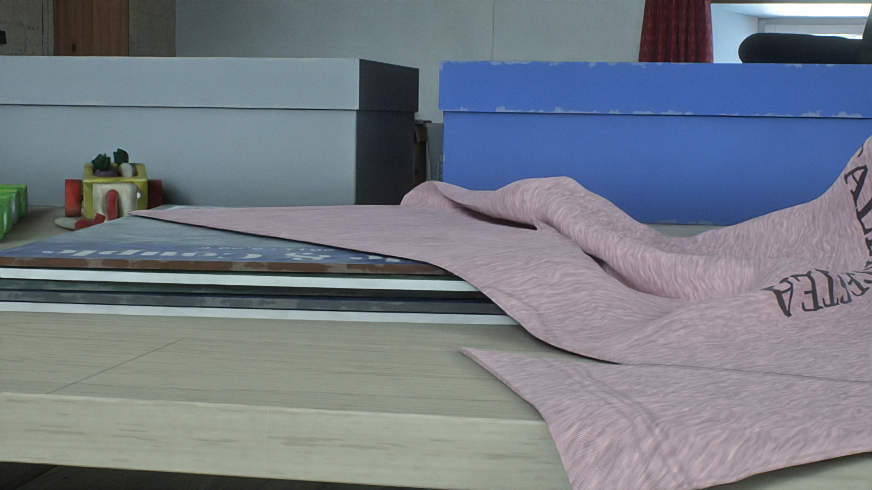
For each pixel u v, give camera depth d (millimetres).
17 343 420
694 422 318
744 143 932
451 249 514
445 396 351
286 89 967
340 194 968
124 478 1396
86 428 344
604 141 948
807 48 5920
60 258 484
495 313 477
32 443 347
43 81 1005
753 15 7315
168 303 479
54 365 385
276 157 976
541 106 951
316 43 7385
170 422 340
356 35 7344
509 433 326
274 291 482
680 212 944
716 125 935
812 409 331
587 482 308
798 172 928
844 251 607
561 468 324
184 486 1370
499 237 568
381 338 441
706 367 386
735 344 424
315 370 384
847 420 320
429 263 485
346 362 397
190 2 7486
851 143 920
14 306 485
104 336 436
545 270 467
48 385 357
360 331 455
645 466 307
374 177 1018
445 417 329
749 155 932
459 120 964
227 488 1365
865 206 606
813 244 627
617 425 317
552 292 458
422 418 329
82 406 344
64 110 1006
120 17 6854
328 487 1376
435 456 329
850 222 615
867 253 595
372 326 466
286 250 524
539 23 7173
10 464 1441
